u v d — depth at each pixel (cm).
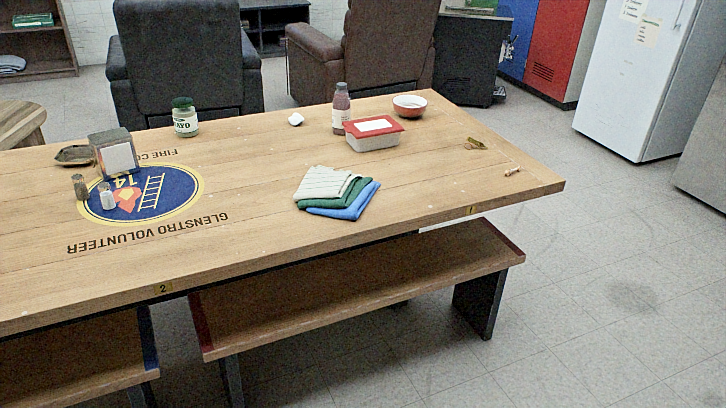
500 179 179.9
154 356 150.2
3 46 439.5
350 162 186.3
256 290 174.4
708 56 318.7
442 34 394.1
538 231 284.7
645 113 330.9
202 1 272.7
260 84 325.2
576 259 265.6
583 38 391.3
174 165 180.1
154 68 288.7
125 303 130.6
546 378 203.4
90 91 425.2
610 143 360.3
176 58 288.7
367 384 198.2
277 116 216.7
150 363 148.1
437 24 390.6
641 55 325.0
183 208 158.7
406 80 370.2
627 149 348.7
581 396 197.0
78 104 403.0
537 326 226.1
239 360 205.4
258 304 169.0
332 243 149.8
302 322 163.2
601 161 355.0
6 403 136.0
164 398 190.0
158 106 306.8
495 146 200.7
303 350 210.7
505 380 201.9
